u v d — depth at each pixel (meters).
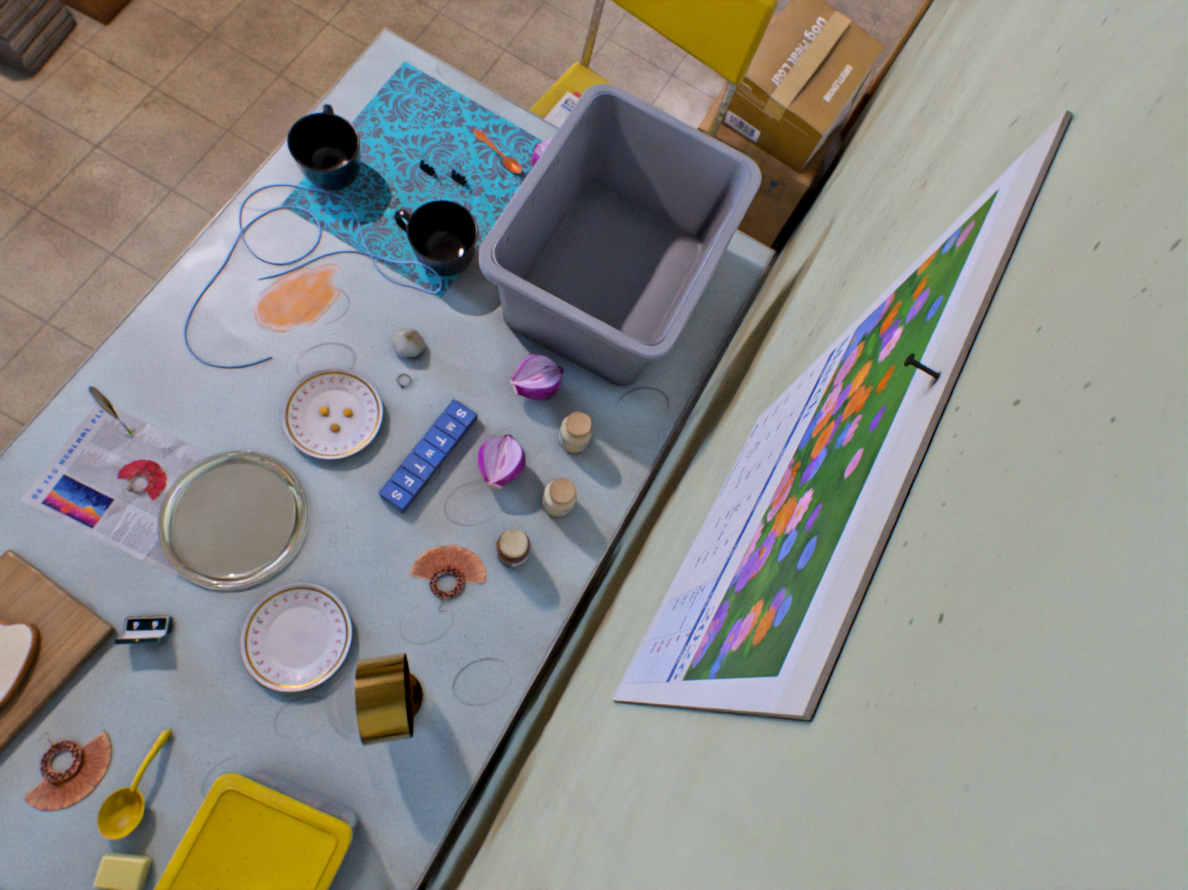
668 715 0.452
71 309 1.914
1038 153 0.358
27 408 1.831
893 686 0.220
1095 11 0.420
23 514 1.064
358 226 1.260
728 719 0.343
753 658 0.343
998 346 0.286
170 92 2.127
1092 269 0.247
